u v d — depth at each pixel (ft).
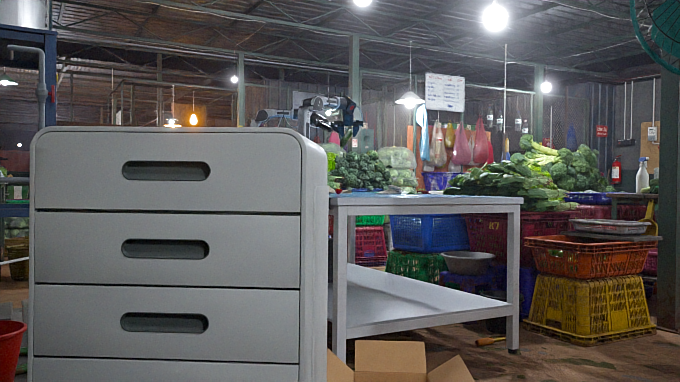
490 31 28.894
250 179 3.360
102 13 26.697
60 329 3.463
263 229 3.357
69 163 3.448
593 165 18.661
